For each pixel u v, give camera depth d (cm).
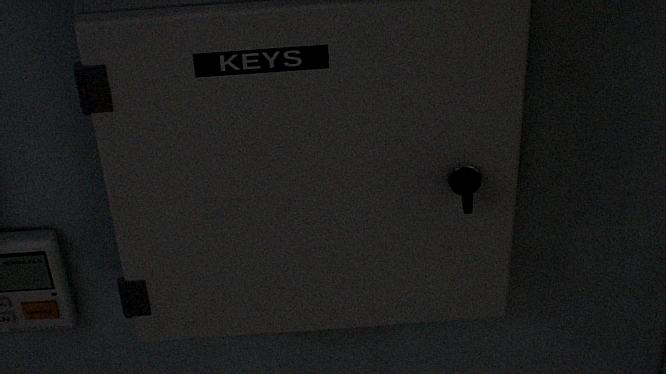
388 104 112.1
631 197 134.0
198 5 105.7
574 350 149.6
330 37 107.0
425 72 110.0
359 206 119.8
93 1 105.9
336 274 125.5
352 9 105.3
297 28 106.2
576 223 135.9
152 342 143.9
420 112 112.9
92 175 127.2
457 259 125.2
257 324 129.5
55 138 123.8
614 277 141.8
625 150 129.6
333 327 130.5
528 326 146.2
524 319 145.4
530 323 145.9
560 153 129.3
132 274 123.7
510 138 115.5
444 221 121.8
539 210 134.3
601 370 152.4
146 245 121.3
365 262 124.7
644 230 137.3
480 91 111.8
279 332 130.6
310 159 115.6
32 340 142.5
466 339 147.0
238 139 113.6
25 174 126.6
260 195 118.1
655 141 129.1
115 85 108.8
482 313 130.6
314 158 115.6
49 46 116.7
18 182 127.2
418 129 114.1
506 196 120.2
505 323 145.6
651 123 127.5
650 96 125.2
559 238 137.2
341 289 126.9
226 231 120.8
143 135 112.6
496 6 106.0
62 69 118.5
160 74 108.4
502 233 123.3
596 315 145.8
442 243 123.7
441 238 123.2
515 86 111.7
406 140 114.9
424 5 105.5
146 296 125.7
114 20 104.6
